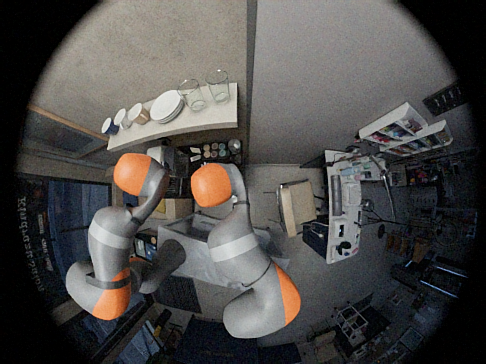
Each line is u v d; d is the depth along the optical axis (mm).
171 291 1591
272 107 510
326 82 310
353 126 569
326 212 1749
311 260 1695
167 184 313
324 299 1639
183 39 156
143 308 1198
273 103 480
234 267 215
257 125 683
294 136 821
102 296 92
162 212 1199
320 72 272
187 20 107
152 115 300
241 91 403
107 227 156
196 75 294
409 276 1026
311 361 940
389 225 1762
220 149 856
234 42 194
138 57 151
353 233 979
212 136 792
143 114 295
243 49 219
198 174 272
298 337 1549
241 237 244
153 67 208
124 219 194
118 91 225
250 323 162
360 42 113
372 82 225
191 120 338
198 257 779
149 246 1236
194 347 855
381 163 979
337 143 871
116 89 212
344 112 461
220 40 183
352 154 1031
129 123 319
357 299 1631
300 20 116
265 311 178
